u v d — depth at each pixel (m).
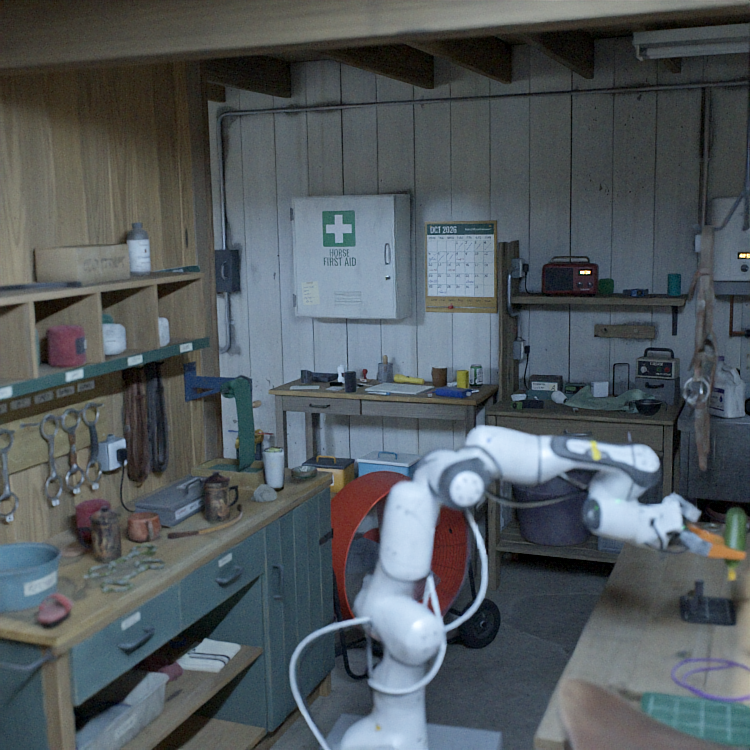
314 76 5.409
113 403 3.352
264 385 5.810
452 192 5.231
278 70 5.323
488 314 5.261
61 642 2.370
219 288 5.716
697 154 4.772
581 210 5.007
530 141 5.046
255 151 5.604
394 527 2.134
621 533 2.205
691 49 3.505
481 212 5.192
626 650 2.364
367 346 5.538
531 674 4.019
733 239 4.519
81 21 2.341
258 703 3.400
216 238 5.776
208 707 3.479
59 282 2.816
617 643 2.403
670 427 4.469
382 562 2.157
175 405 3.696
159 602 2.747
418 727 2.195
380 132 5.324
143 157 3.451
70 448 3.125
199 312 3.405
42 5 2.373
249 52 2.289
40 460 3.000
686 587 2.741
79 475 3.202
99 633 2.506
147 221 3.487
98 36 2.331
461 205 5.224
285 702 3.491
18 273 2.910
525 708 3.750
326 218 5.271
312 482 3.639
